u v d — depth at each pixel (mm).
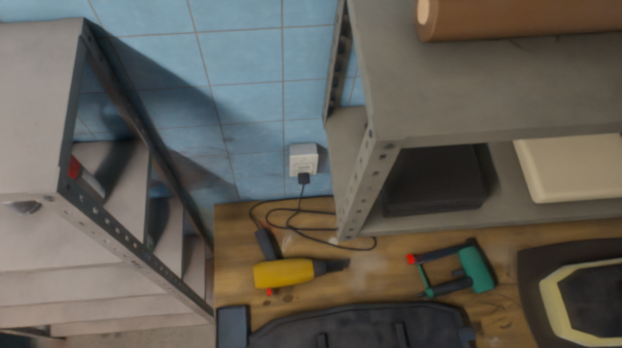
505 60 561
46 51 663
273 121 1023
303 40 784
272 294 1334
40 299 1235
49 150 592
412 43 572
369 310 1232
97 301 1621
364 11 595
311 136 1102
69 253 917
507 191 897
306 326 1211
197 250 1706
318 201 1464
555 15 521
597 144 899
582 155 888
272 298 1329
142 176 993
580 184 861
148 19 711
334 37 759
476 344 1278
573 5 516
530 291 1341
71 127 630
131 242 846
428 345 1198
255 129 1049
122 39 746
